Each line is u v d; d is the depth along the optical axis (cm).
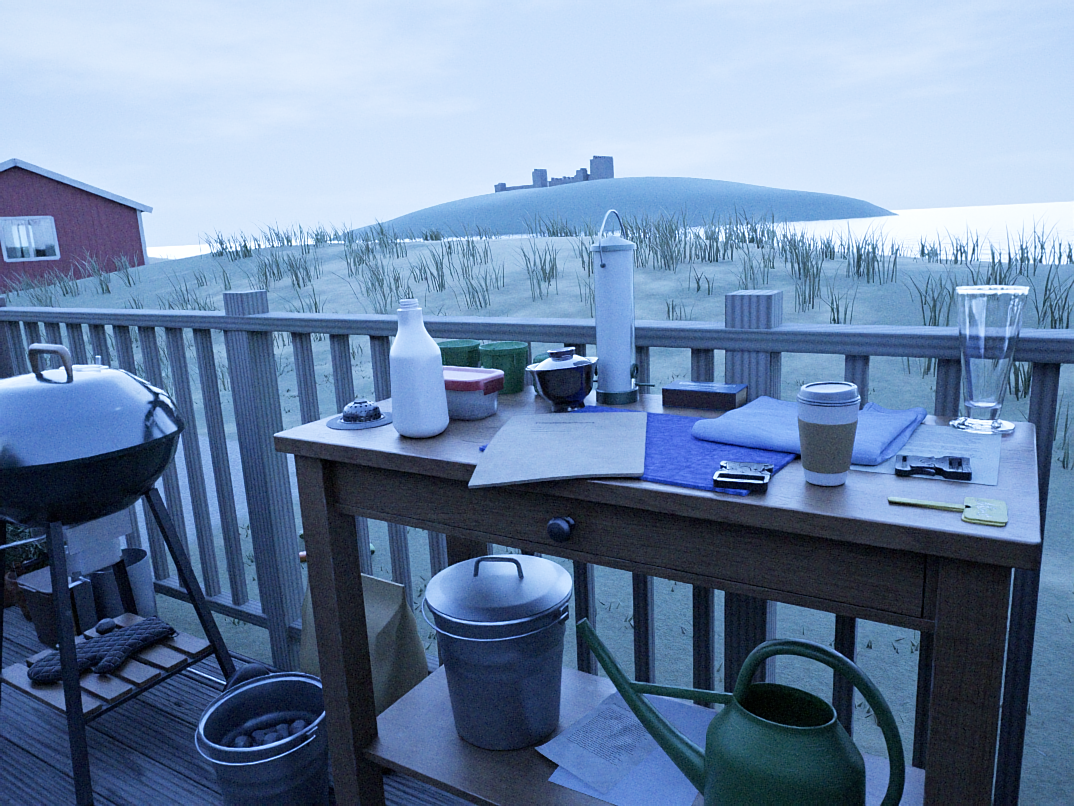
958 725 76.7
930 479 85.2
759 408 113.8
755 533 85.5
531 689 125.7
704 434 101.4
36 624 229.4
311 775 148.5
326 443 113.1
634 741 128.5
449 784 120.9
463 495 106.5
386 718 138.0
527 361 141.4
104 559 173.9
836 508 78.2
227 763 139.5
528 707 126.4
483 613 120.7
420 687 146.9
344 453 111.5
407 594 184.3
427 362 110.3
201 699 199.4
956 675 75.8
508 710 125.5
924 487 82.8
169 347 210.8
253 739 158.0
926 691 124.6
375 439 113.3
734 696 105.5
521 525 102.3
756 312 123.8
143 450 161.7
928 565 76.9
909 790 114.8
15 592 240.9
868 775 118.3
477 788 119.6
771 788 98.9
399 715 138.7
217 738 153.6
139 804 162.5
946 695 76.7
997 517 72.9
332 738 130.7
